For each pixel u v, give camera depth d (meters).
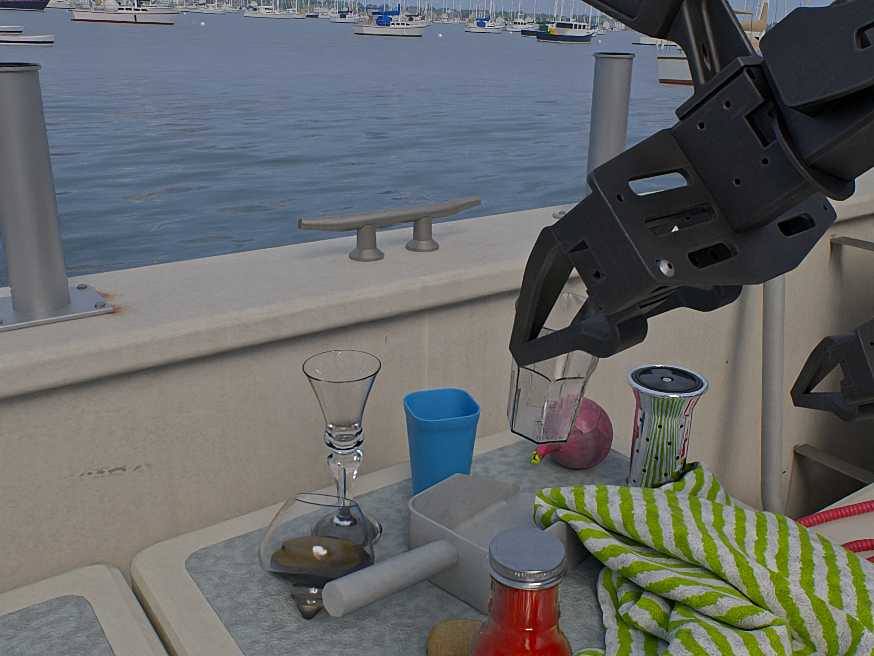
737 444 1.465
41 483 0.786
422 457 0.761
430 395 0.801
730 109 0.295
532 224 1.185
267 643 0.620
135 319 0.799
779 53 0.277
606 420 0.844
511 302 1.062
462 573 0.655
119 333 0.766
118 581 0.688
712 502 0.695
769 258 0.311
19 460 0.769
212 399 0.862
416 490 0.787
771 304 1.270
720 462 1.450
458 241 1.091
